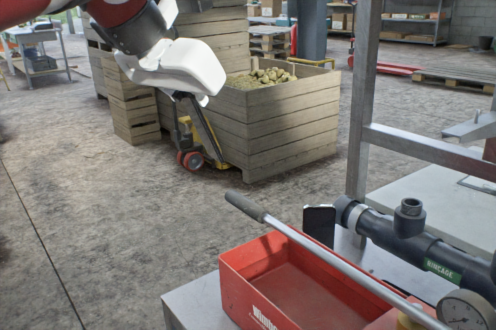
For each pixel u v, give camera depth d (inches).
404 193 47.01
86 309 82.74
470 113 186.19
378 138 39.05
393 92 225.66
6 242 106.41
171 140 171.29
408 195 46.55
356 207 37.77
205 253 98.18
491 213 42.31
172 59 23.42
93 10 20.99
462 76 228.24
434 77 250.19
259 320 27.74
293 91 128.69
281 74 155.91
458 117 181.82
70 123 199.76
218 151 29.54
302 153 140.02
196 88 24.92
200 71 23.17
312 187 126.87
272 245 33.80
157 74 25.90
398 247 33.73
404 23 400.31
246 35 172.61
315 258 32.39
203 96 27.26
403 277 35.15
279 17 381.56
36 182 139.29
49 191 132.55
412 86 235.88
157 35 22.98
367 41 37.04
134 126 185.20
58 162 154.75
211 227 108.57
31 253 101.41
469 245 37.95
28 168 150.75
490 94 213.32
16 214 119.69
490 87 212.68
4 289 89.48
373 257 37.83
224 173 139.13
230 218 112.30
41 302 85.20
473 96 211.33
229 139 132.69
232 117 127.51
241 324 30.31
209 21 160.81
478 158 31.93
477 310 18.47
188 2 24.17
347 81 254.52
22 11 8.58
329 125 143.46
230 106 126.68
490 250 36.72
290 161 138.14
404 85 238.86
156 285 88.44
